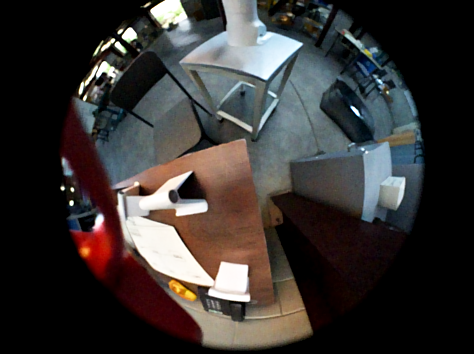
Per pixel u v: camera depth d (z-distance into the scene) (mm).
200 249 171
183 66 254
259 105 335
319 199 461
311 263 259
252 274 158
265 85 220
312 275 215
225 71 232
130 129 1131
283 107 878
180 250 171
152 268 200
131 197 137
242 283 115
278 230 755
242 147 166
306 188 620
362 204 159
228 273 137
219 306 114
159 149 483
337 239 131
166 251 178
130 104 272
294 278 253
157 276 194
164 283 181
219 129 934
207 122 948
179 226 176
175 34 1313
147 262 202
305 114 854
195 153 174
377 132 660
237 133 917
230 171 167
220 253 166
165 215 180
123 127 1190
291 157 866
